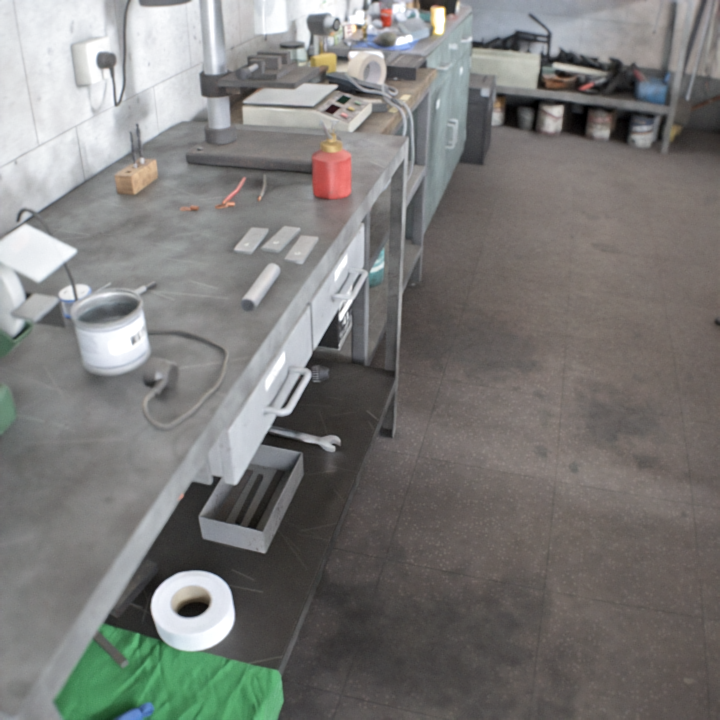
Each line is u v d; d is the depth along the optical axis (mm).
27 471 764
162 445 801
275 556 1544
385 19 2969
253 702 1258
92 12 1386
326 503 1672
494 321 2739
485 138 4105
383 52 2562
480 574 1775
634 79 4618
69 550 675
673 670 1530
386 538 1875
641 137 4499
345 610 1691
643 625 1635
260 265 1149
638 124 4464
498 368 2490
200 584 1413
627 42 4785
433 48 2735
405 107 2090
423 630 1644
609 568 1780
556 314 2785
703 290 2965
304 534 1595
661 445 2160
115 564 667
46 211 1351
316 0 2647
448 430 2225
